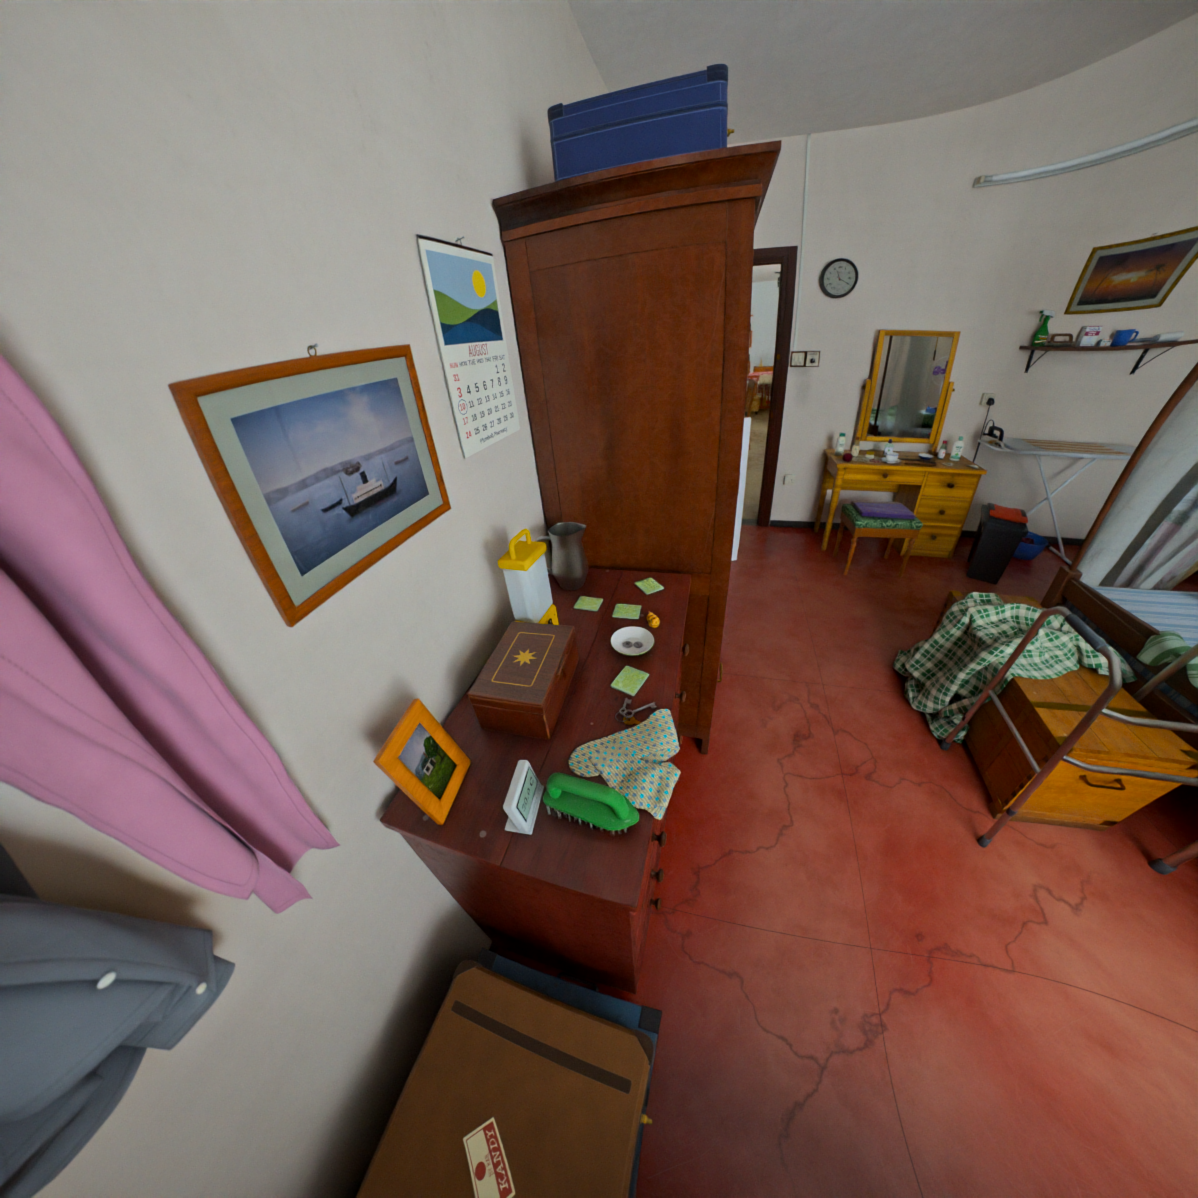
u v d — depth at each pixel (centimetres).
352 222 52.5
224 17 33.0
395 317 64.5
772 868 132.0
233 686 44.9
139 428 32.8
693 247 82.3
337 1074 57.0
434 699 85.4
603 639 103.3
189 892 38.2
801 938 112.3
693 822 150.6
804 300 260.1
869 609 244.8
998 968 93.7
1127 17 146.0
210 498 40.8
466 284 80.5
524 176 98.5
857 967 102.4
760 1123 78.0
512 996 68.8
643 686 88.2
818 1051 87.8
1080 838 116.0
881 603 248.2
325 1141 54.0
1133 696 116.0
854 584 269.5
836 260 237.1
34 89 24.4
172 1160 35.9
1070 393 229.1
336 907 60.1
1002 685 134.1
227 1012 40.8
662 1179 72.5
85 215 26.4
